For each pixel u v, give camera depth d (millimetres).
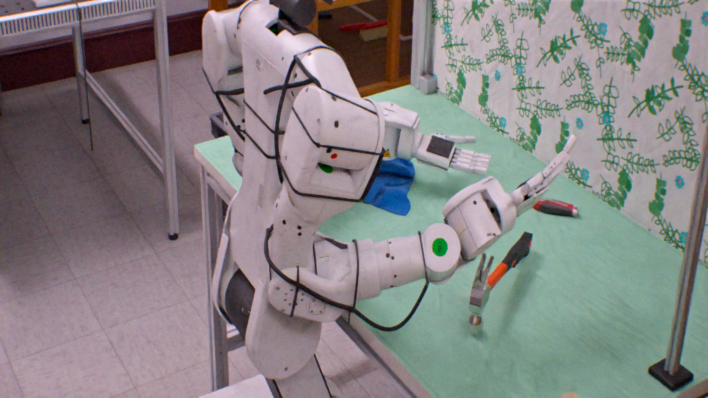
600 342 1879
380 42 4552
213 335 2705
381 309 1950
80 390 2901
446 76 2774
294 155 1600
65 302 3261
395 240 1790
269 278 1747
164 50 3315
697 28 1997
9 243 3550
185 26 5030
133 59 4935
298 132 1597
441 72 2791
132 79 4786
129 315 3210
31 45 4630
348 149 1587
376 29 4583
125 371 2977
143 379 2949
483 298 1863
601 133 2291
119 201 3815
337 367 3016
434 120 2674
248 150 1850
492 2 2537
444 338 1878
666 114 2112
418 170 2435
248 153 1851
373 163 1629
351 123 1584
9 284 3339
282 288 1714
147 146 3687
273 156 1778
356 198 1655
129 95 4631
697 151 2059
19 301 3260
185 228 3663
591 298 1998
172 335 3128
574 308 1968
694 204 1659
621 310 1966
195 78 4814
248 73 1820
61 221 3683
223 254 1963
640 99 2167
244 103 2004
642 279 2060
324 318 1775
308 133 1568
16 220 3682
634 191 2237
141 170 4026
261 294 1823
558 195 2347
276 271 1704
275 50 1725
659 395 1755
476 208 1784
